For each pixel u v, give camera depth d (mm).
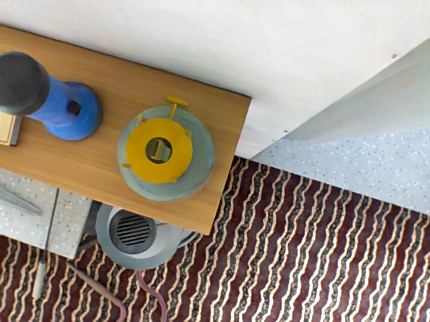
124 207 524
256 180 1575
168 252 1016
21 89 347
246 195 1572
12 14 469
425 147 1582
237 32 325
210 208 524
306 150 1581
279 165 1578
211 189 525
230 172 1576
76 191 525
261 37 321
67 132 488
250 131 840
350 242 1565
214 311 1552
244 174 1576
